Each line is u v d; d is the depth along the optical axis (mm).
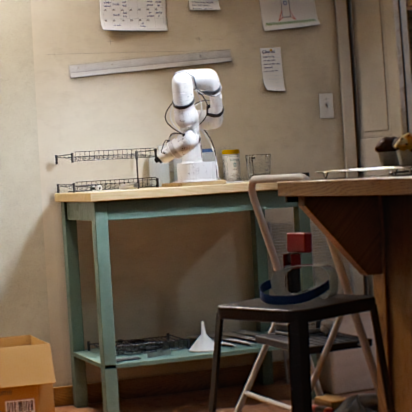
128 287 5119
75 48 5081
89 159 4797
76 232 4962
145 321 5137
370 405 3253
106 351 4536
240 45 5321
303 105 5409
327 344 3130
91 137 5090
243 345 4821
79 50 5086
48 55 5043
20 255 4975
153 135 5178
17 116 4992
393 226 2988
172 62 5214
